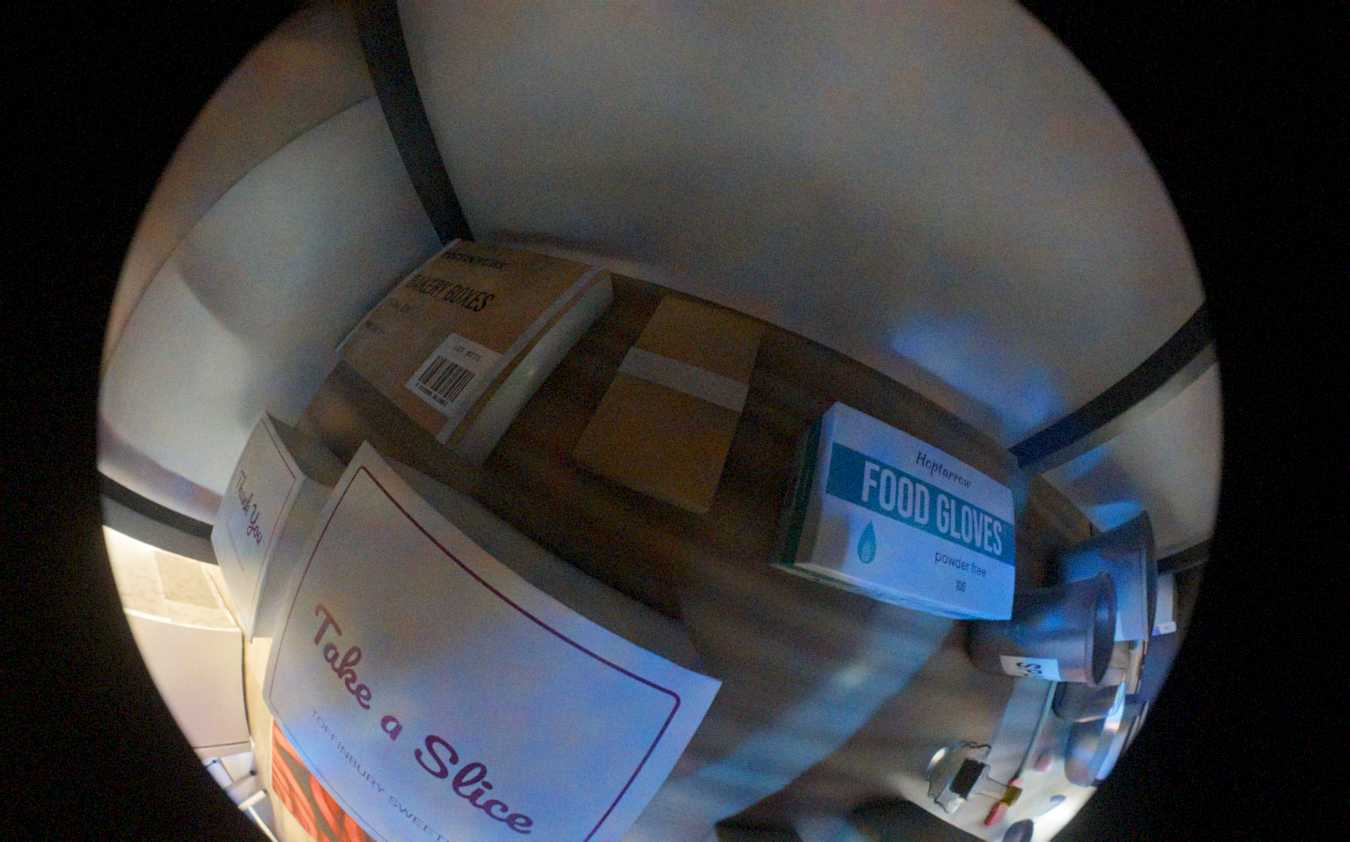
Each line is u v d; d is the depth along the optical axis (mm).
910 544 147
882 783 111
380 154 223
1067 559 153
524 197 338
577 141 245
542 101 203
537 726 74
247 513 101
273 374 223
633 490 231
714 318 278
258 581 83
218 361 126
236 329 142
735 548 213
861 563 144
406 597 91
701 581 202
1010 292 165
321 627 75
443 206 321
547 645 89
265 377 210
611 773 67
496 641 88
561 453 243
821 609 192
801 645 180
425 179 267
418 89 160
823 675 168
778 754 140
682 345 260
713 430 223
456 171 313
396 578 93
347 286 297
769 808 115
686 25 109
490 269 292
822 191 208
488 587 97
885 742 133
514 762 66
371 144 198
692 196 270
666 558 209
